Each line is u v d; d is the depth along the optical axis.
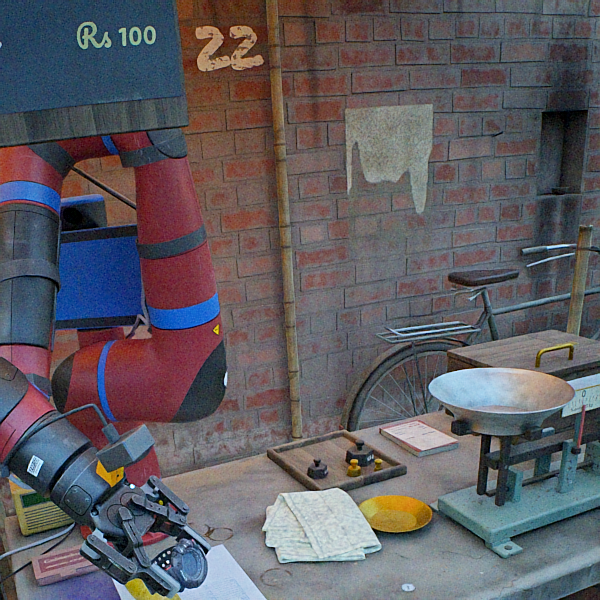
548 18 2.464
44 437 0.678
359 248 2.598
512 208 2.759
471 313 2.904
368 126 2.403
